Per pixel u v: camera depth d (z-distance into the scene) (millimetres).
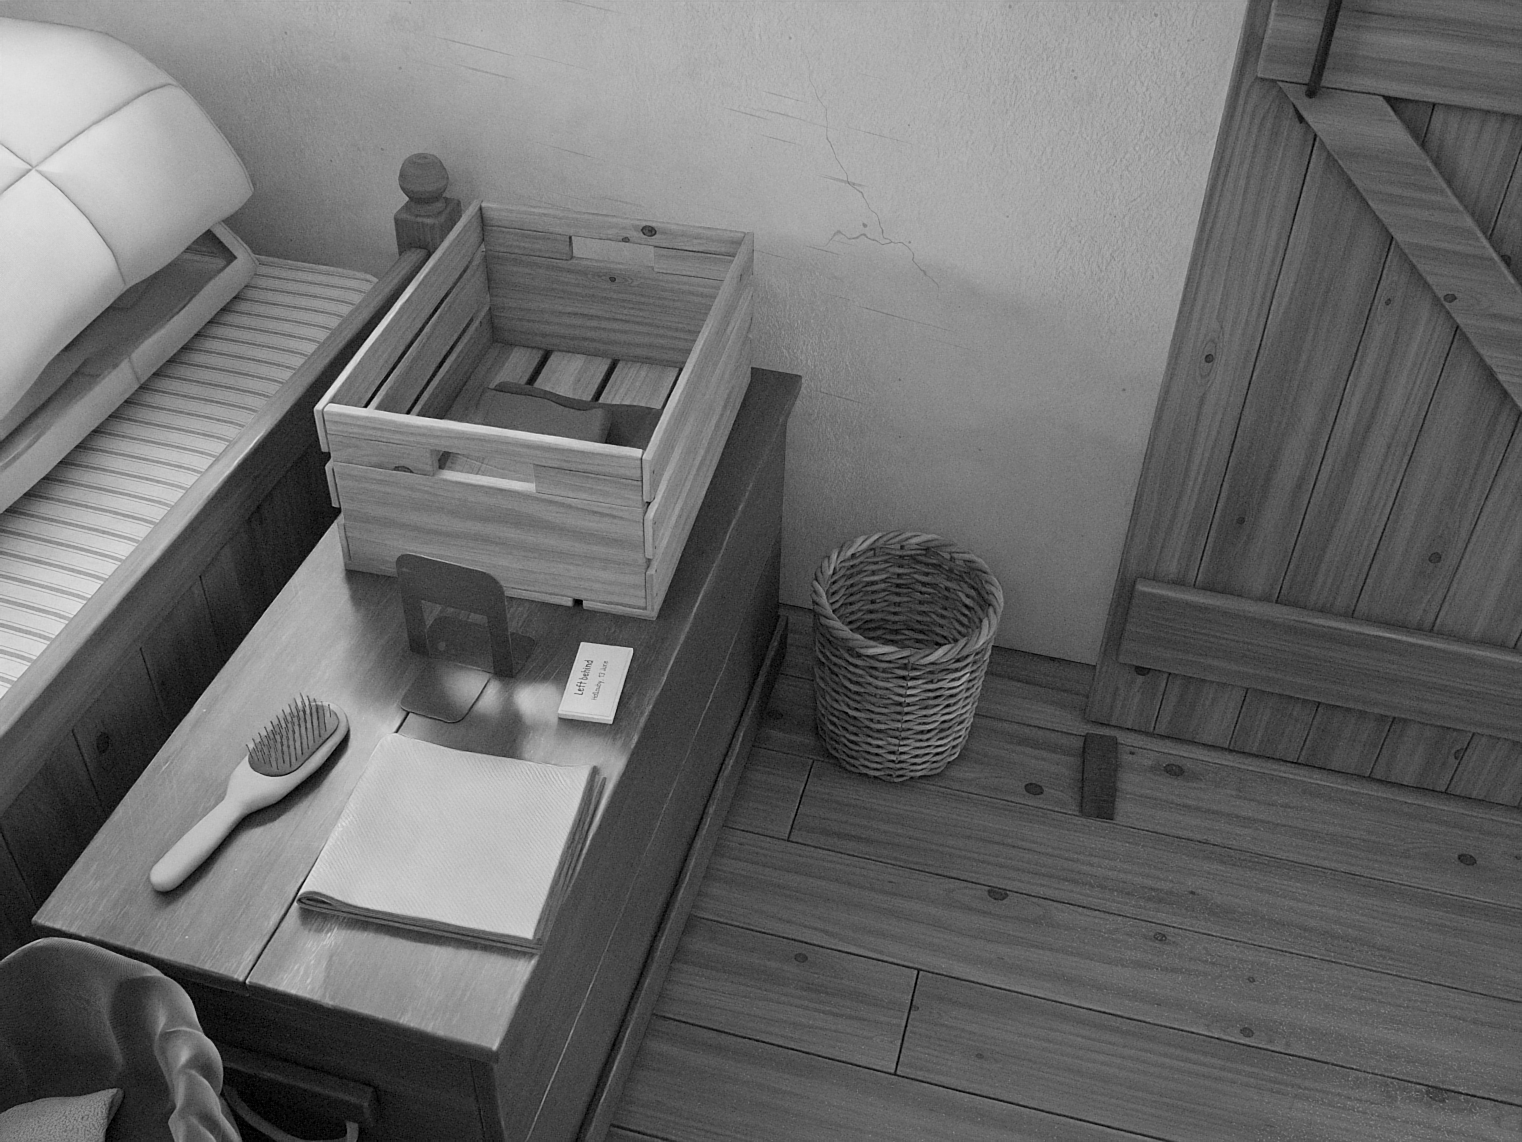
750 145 1783
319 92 1891
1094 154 1679
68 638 1337
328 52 1851
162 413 1689
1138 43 1588
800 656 2148
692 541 1601
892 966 1759
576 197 1890
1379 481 1704
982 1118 1613
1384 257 1540
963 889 1845
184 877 1242
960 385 1916
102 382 1615
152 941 1204
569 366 1826
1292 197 1526
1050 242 1760
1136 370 1835
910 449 1998
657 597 1497
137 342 1701
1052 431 1922
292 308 1865
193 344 1801
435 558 1515
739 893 1833
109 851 1271
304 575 1545
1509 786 1932
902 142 1730
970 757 2010
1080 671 2138
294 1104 1276
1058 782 1980
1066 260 1769
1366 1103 1633
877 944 1781
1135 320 1794
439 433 1409
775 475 1874
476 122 1860
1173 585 1867
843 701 1915
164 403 1705
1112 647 1962
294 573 1548
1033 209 1740
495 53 1794
